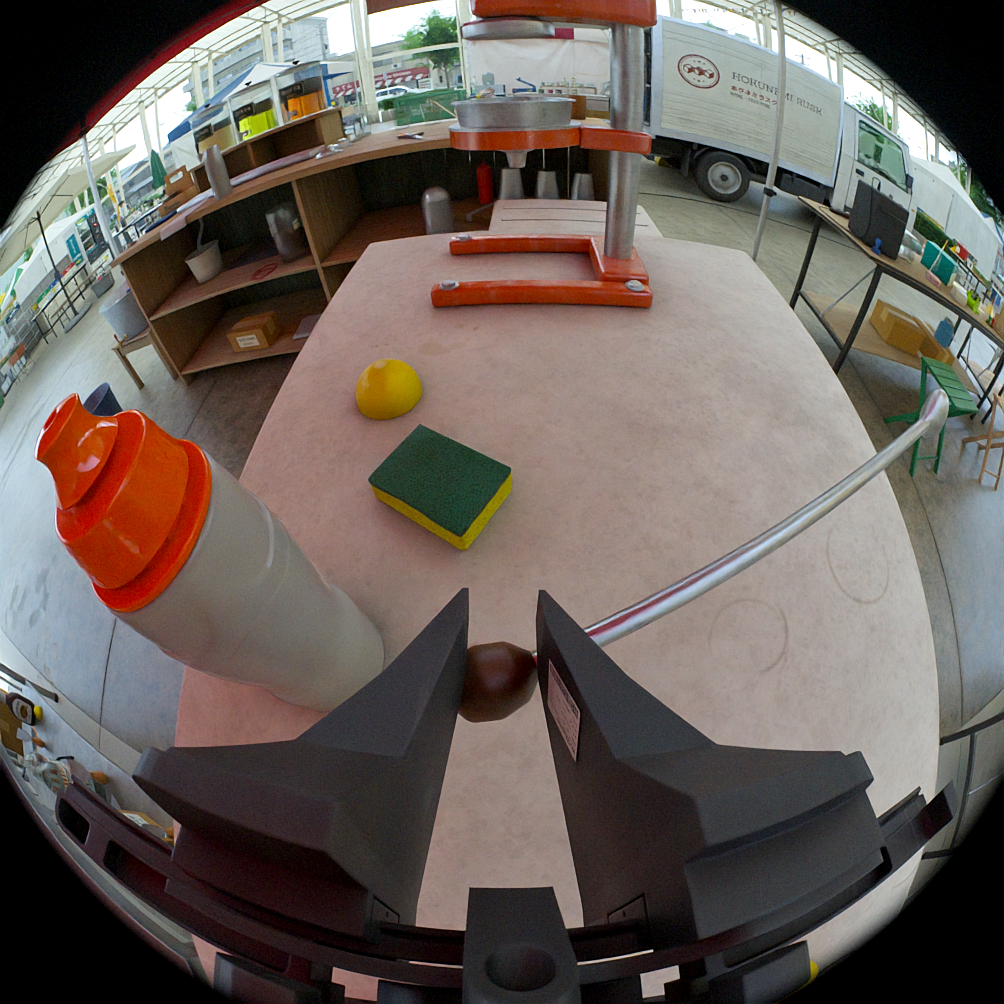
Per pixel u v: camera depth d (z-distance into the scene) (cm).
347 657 19.4
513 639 24.5
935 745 14.9
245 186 97.8
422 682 6.8
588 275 46.0
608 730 5.8
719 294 44.1
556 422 33.2
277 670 14.4
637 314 41.2
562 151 130.9
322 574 27.2
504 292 41.3
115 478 7.6
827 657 21.6
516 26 18.2
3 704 46.8
